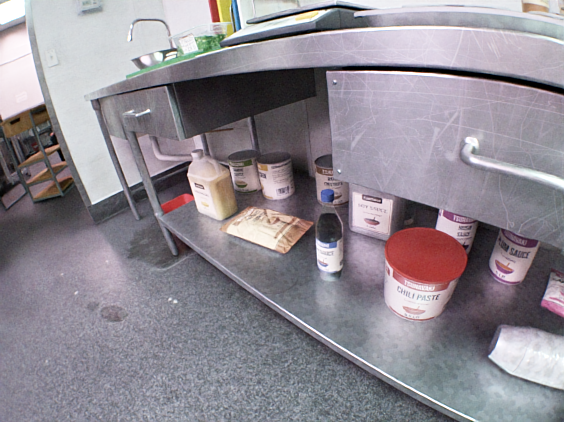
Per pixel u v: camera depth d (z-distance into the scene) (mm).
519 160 199
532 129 179
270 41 329
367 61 256
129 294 1219
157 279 1294
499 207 231
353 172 349
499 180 221
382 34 231
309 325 689
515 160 202
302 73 902
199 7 1478
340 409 692
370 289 759
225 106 738
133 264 1417
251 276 876
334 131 341
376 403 686
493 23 207
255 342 942
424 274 566
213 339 971
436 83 227
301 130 1400
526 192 204
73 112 1563
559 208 182
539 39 134
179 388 802
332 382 773
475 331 568
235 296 1149
